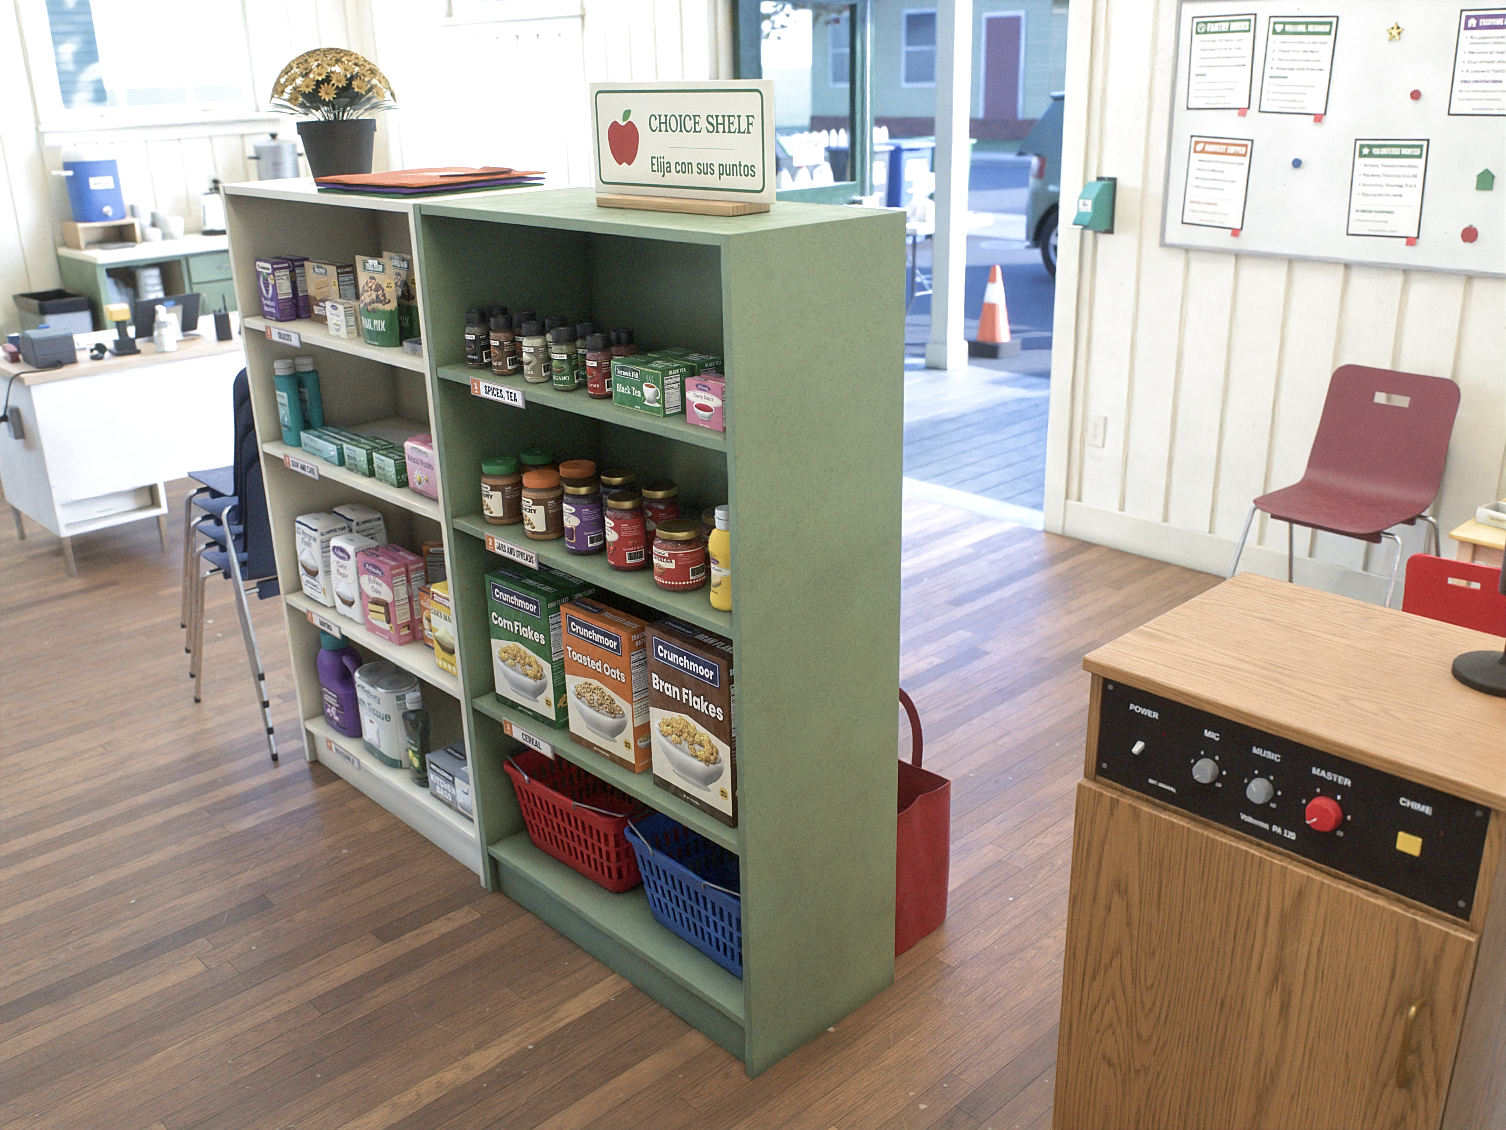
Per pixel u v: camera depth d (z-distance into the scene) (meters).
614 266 2.685
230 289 7.035
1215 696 1.713
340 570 3.178
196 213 7.393
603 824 2.633
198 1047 2.504
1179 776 1.793
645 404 2.169
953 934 2.784
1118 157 4.528
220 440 5.157
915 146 12.793
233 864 3.090
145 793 3.406
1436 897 1.572
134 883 3.023
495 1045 2.496
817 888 2.391
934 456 6.130
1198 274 4.429
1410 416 3.939
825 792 2.340
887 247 2.116
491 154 7.139
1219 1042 1.827
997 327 8.093
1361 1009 1.655
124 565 5.015
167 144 7.200
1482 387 3.878
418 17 7.305
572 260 2.711
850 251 2.061
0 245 6.759
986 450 6.204
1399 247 3.932
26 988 2.675
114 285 6.985
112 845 3.176
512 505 2.605
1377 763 1.567
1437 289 3.899
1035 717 3.690
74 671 4.121
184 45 7.180
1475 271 3.792
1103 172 4.583
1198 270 4.426
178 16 7.123
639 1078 2.407
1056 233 10.450
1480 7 3.612
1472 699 1.686
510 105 6.908
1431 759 1.546
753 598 2.096
